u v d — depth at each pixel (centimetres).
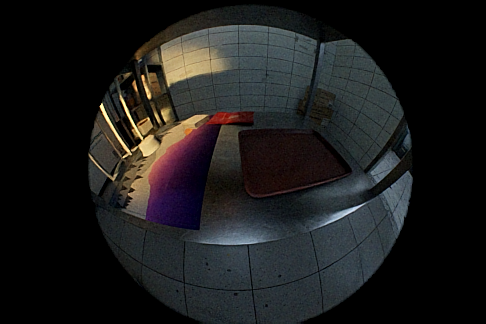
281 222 17.9
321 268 22.8
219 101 97.9
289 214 19.0
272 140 36.7
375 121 38.8
